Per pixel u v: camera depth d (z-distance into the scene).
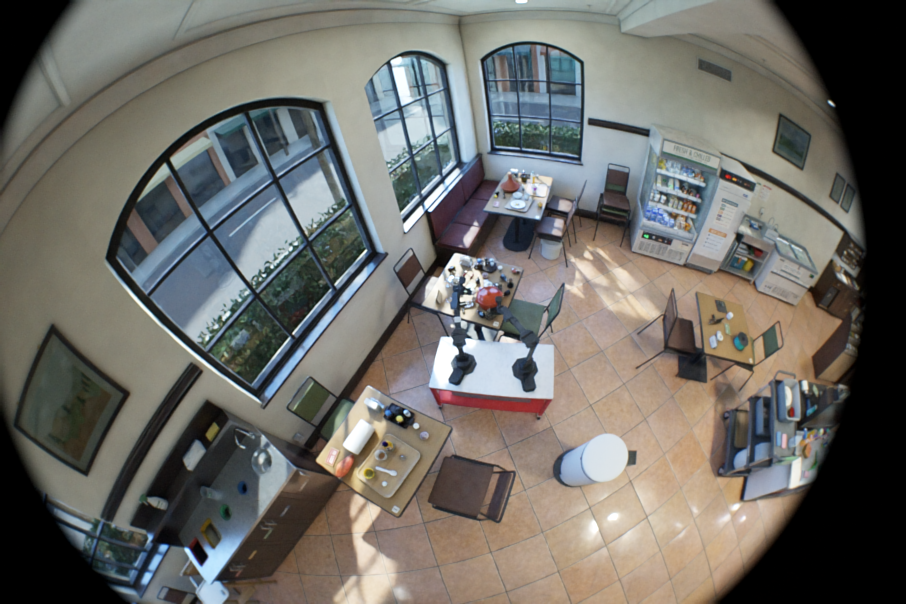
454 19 2.625
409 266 2.856
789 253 1.483
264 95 1.260
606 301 2.847
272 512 1.248
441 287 2.592
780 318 1.521
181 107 0.859
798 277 1.229
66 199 0.430
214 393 1.370
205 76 0.896
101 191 0.610
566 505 1.500
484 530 1.522
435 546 1.479
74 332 0.527
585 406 2.098
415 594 1.129
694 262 2.634
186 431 1.130
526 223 4.116
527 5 1.911
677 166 2.409
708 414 1.474
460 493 1.493
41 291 0.334
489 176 4.491
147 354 0.950
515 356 2.071
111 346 0.741
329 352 2.343
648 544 0.895
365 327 2.743
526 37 2.549
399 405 1.844
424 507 1.767
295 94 1.440
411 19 2.037
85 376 0.556
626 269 3.093
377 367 2.900
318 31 1.355
